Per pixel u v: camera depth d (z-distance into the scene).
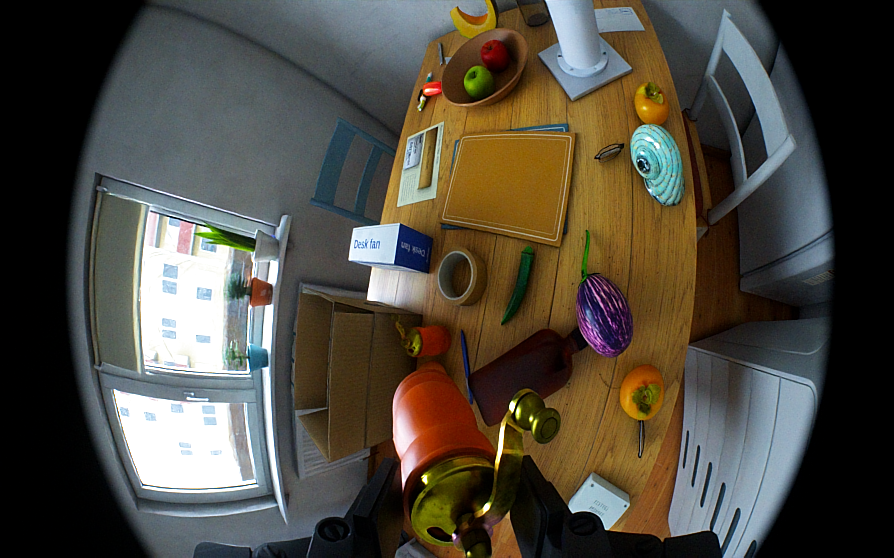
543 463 0.350
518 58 0.456
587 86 0.364
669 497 0.518
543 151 0.419
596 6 0.350
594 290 0.292
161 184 0.404
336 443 0.357
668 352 0.258
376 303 0.578
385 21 0.642
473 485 0.074
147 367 0.391
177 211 0.545
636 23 0.286
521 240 0.438
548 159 0.412
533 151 0.432
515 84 0.453
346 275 1.352
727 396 0.281
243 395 0.885
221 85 0.539
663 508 0.517
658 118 0.259
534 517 0.052
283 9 0.483
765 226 0.269
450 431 0.095
